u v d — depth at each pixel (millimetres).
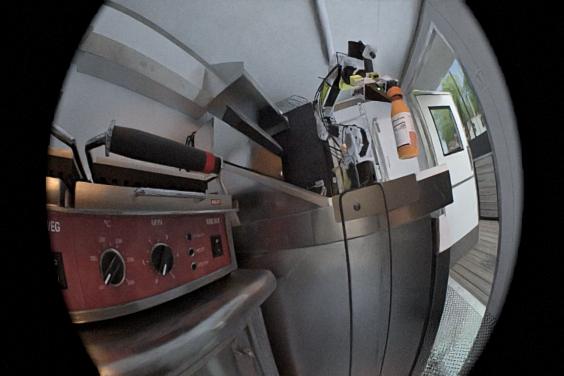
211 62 775
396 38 632
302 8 569
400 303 177
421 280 163
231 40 687
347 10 549
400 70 953
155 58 373
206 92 678
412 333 147
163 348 57
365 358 185
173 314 110
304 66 1067
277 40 789
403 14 393
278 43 815
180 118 565
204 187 261
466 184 702
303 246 267
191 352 76
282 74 1113
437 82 783
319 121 607
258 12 558
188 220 186
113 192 69
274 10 566
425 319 144
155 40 339
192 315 118
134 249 97
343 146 308
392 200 202
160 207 124
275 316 285
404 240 191
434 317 127
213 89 647
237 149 562
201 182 256
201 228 206
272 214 315
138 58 231
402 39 611
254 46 792
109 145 57
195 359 76
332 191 980
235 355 155
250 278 235
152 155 109
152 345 51
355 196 231
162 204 127
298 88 1321
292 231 277
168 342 66
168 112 494
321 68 1105
